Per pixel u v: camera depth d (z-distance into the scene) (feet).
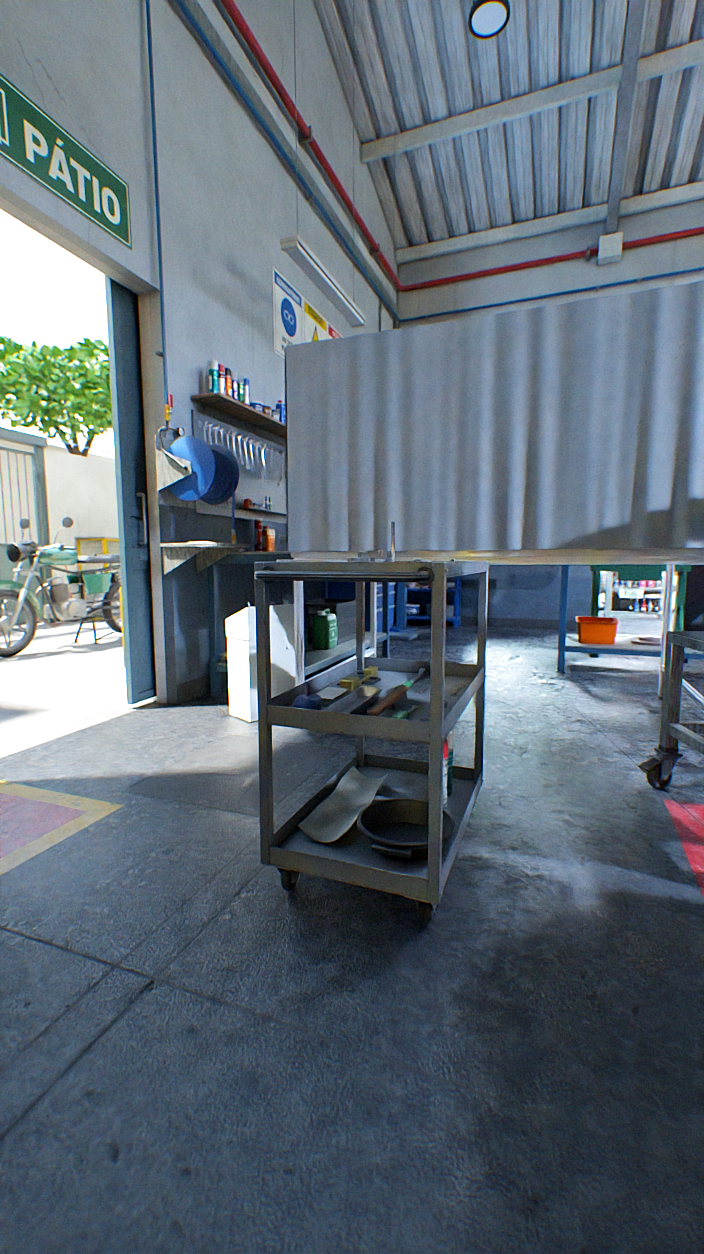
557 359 7.195
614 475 7.106
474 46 15.535
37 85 7.488
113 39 8.651
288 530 8.736
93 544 26.160
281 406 13.113
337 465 8.364
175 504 10.327
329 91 15.900
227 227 11.560
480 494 7.668
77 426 32.564
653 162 17.914
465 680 5.829
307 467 8.549
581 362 7.072
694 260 18.828
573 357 7.106
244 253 12.179
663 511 6.946
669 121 16.723
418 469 7.938
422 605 23.569
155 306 9.830
